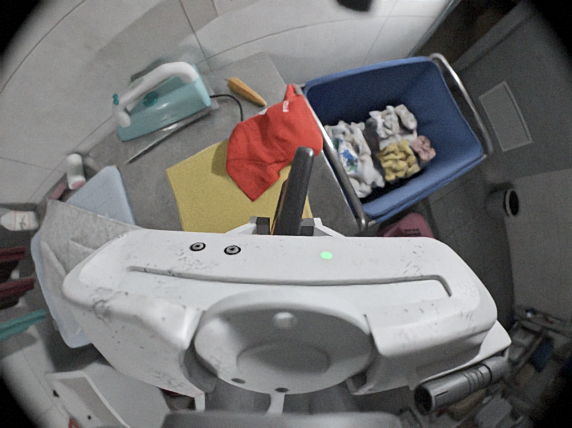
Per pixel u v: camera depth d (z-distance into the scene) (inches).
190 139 18.44
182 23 11.30
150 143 17.72
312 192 18.66
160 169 18.30
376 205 30.44
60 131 12.59
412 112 35.57
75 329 16.61
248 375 2.38
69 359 24.87
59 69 7.61
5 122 6.38
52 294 16.59
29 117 8.38
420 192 22.70
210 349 2.29
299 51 21.12
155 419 22.54
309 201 18.64
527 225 43.61
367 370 2.60
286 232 5.24
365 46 23.47
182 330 2.01
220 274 3.12
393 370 2.03
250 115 18.65
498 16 59.35
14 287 12.75
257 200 18.41
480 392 37.84
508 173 42.74
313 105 28.77
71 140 14.72
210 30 13.39
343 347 2.24
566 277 28.00
